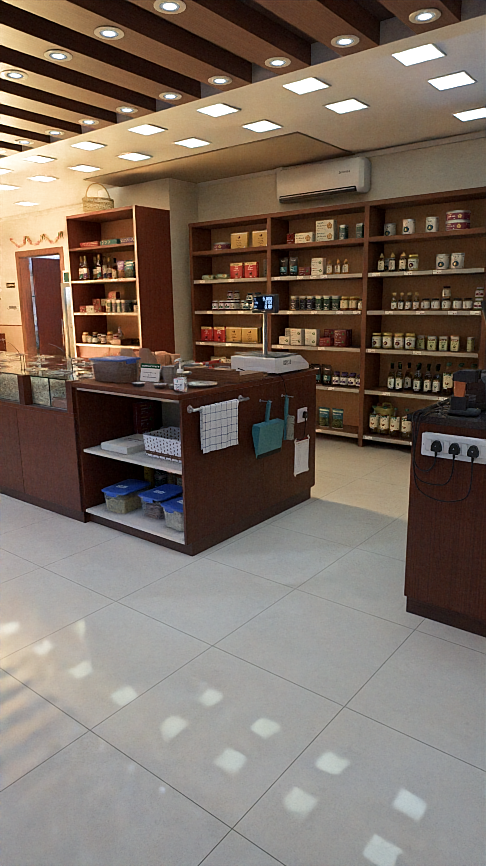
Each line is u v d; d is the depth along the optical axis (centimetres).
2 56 297.2
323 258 556.9
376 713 198.4
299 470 398.2
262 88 338.6
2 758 180.9
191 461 312.0
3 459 419.1
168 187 633.4
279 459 377.7
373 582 290.3
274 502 379.4
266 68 309.6
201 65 304.5
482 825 155.7
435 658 228.3
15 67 303.9
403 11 250.2
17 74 312.3
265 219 587.5
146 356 364.0
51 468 382.5
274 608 267.0
